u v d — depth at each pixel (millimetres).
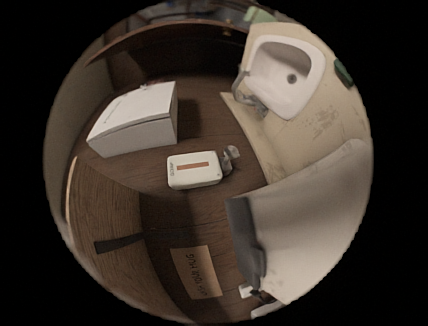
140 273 64
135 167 258
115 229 87
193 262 149
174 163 215
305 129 177
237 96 309
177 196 237
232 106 440
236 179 276
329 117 84
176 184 196
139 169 257
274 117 294
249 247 72
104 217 74
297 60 111
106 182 106
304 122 174
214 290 90
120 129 193
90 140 152
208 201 239
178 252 161
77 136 276
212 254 167
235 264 150
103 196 89
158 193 233
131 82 788
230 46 635
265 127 358
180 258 152
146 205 211
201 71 962
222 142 338
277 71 255
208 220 215
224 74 967
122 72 566
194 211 223
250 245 71
